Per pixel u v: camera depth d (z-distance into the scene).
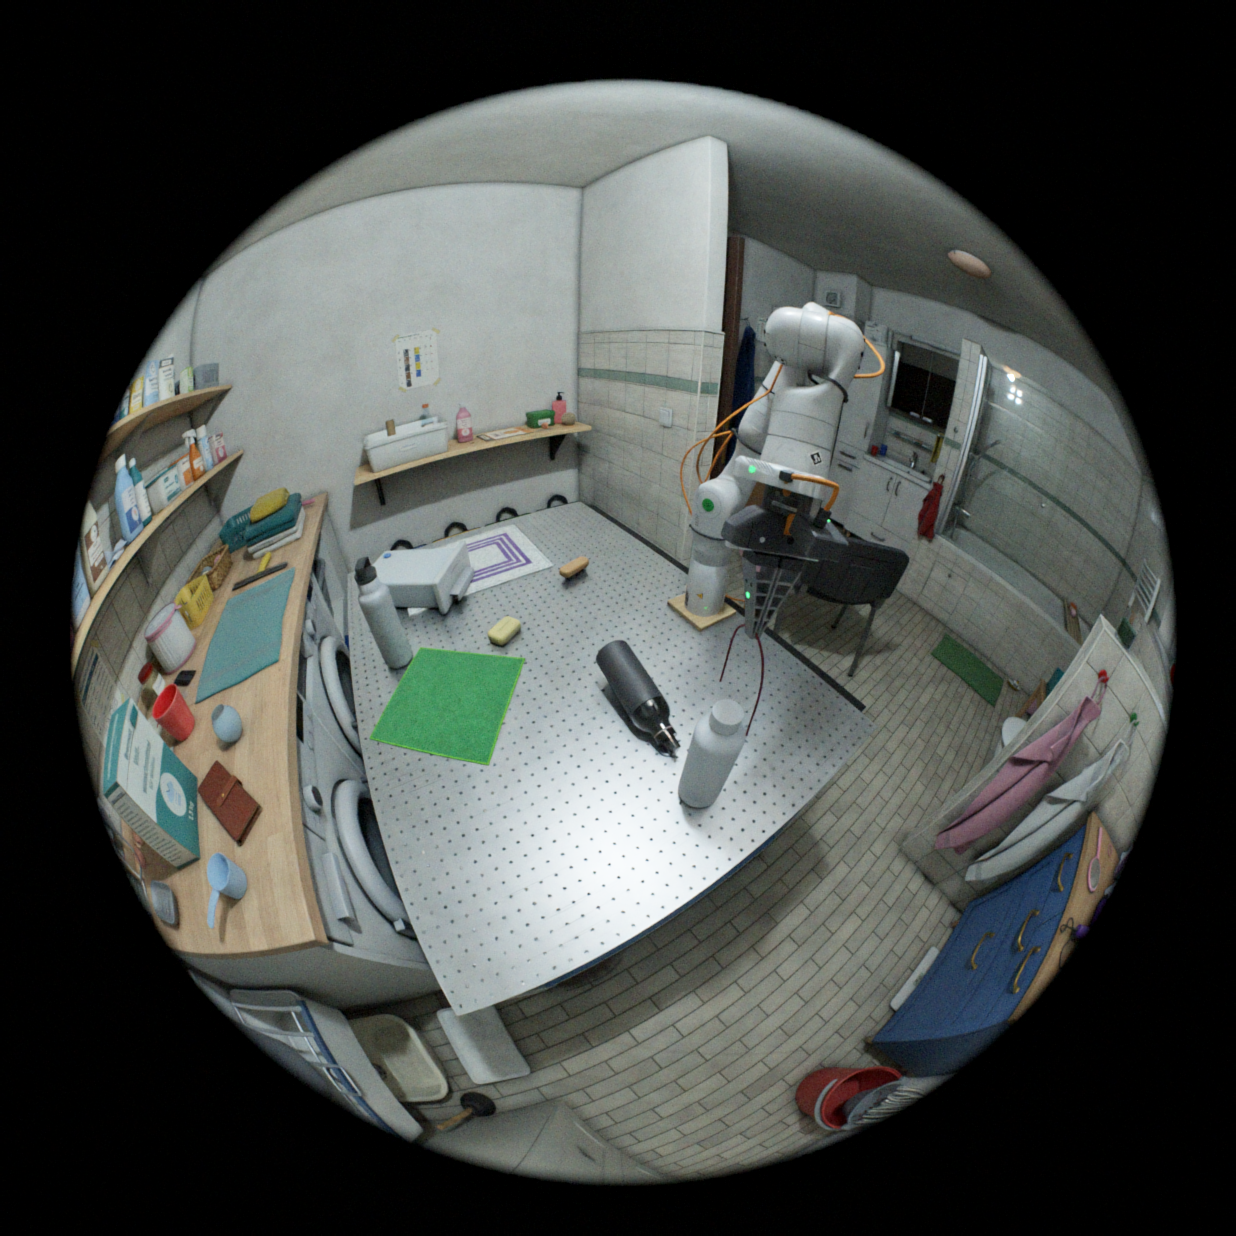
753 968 0.895
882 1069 0.352
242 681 0.588
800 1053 0.609
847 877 1.108
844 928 0.955
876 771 1.454
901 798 1.334
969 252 0.575
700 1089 0.553
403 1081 0.439
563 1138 0.288
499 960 0.392
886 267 1.437
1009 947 0.372
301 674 0.855
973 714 1.652
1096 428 0.834
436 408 1.634
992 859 0.703
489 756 0.655
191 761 0.410
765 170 0.710
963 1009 0.316
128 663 0.397
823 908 1.030
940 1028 0.317
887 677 1.897
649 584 1.074
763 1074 0.569
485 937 0.416
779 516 0.364
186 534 0.828
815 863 1.171
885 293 1.942
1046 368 1.044
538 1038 0.704
